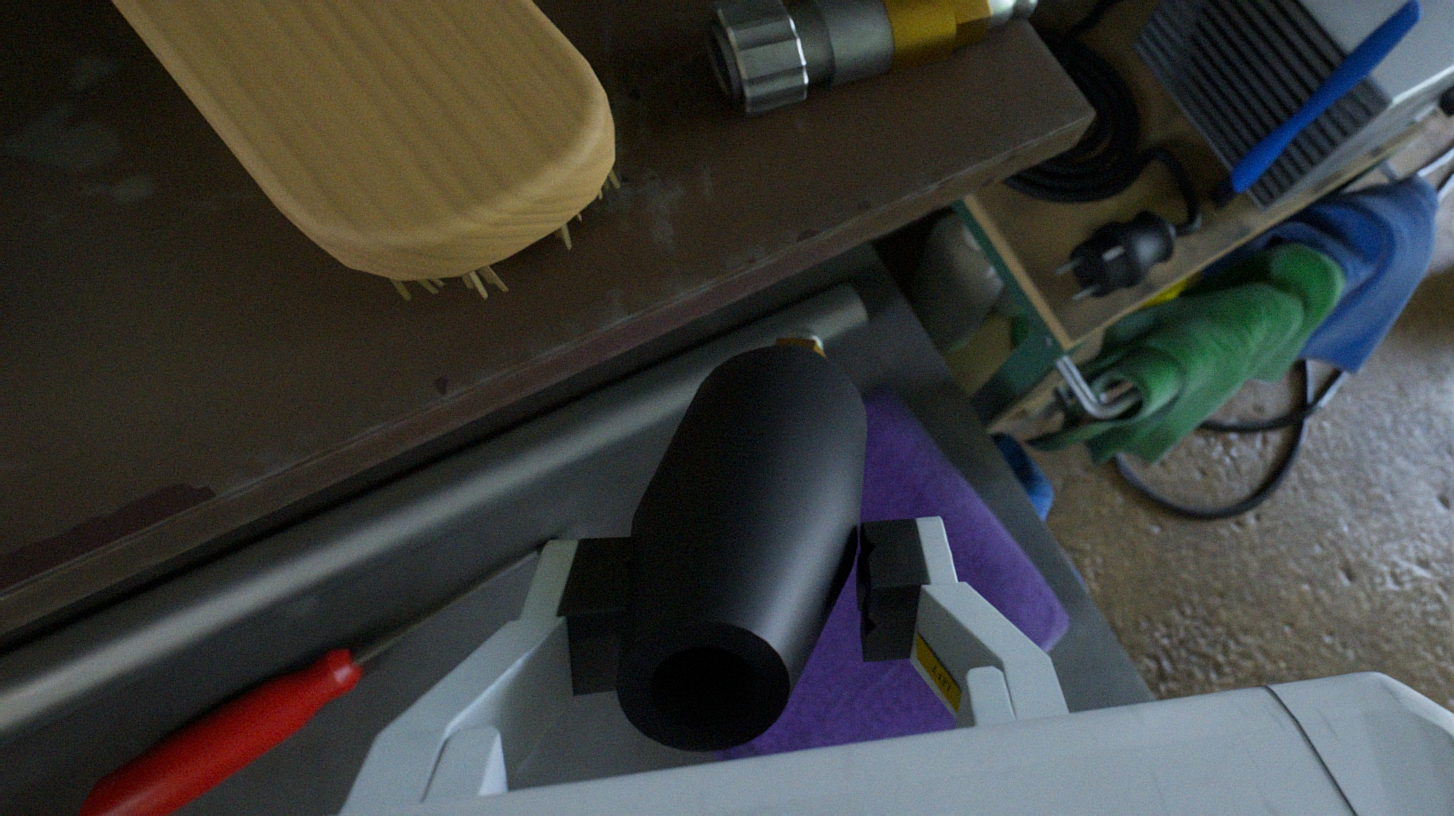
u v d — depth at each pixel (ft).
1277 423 5.128
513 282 0.603
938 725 1.458
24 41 0.587
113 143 0.572
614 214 0.648
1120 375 1.736
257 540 1.342
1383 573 4.927
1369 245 2.043
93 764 1.173
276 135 0.466
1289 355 2.170
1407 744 0.346
